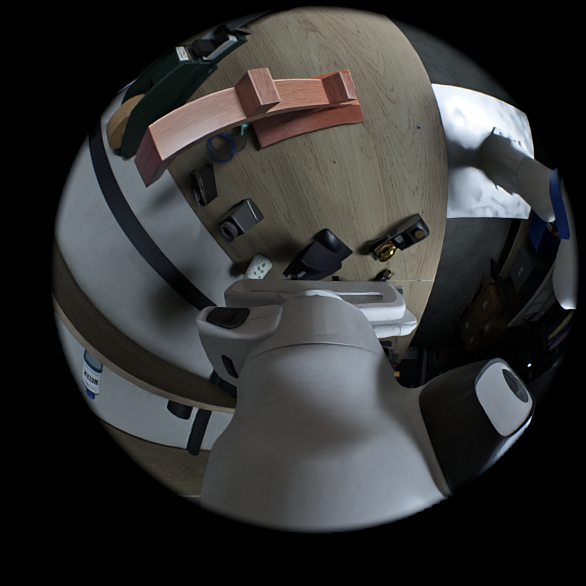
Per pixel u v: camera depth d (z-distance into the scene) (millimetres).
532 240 402
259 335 73
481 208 282
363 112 181
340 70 122
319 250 342
